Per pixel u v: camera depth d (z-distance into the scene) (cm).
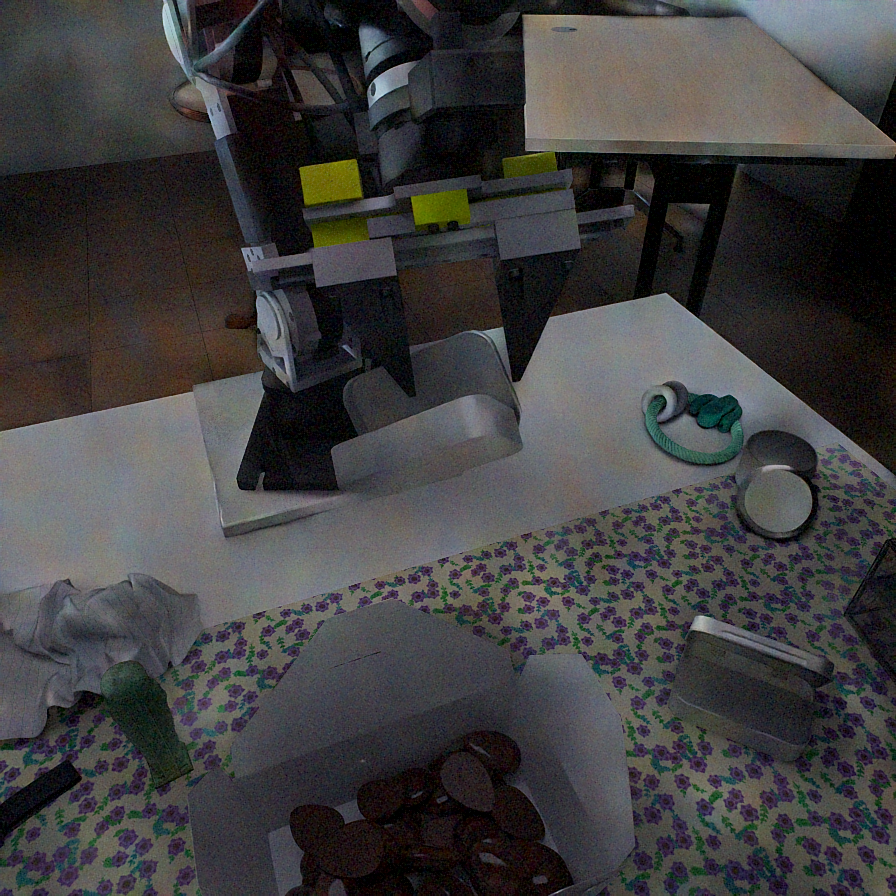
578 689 41.9
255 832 44.5
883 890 44.8
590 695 40.7
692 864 46.0
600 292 250.2
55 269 263.8
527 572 63.9
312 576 63.7
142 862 46.1
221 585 63.0
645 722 53.2
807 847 46.7
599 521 68.5
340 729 45.1
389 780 47.7
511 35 356.5
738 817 48.1
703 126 146.9
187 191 319.4
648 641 58.5
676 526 68.0
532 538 66.9
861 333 229.8
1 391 207.2
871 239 256.7
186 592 62.4
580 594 62.1
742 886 45.0
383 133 38.0
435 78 30.1
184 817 48.2
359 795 47.6
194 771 50.6
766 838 47.2
